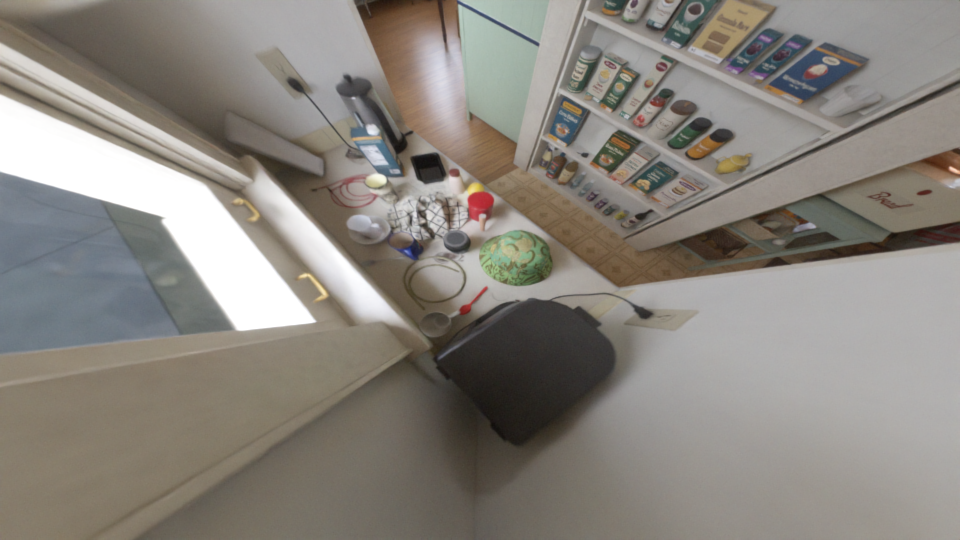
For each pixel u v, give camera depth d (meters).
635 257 1.627
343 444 0.182
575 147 1.437
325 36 0.550
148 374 0.117
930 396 0.123
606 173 1.362
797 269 0.280
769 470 0.133
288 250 0.451
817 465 0.124
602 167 1.347
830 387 0.152
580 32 0.916
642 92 0.948
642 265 1.606
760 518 0.118
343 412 0.207
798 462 0.129
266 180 0.508
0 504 0.069
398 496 0.181
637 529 0.143
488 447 0.315
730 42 0.691
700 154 0.954
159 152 0.375
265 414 0.143
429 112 2.115
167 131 0.374
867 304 0.189
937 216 0.732
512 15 1.126
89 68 0.381
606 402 0.261
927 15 0.514
